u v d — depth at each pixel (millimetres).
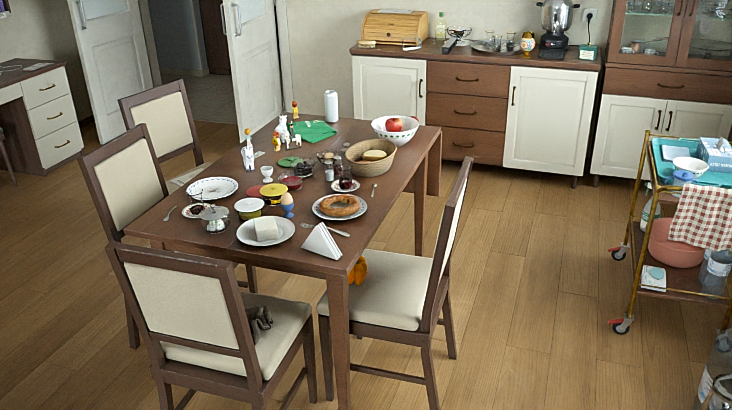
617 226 3554
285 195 2150
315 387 2361
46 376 2552
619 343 2651
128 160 2482
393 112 4138
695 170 2439
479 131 3989
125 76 4995
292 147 2766
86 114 5361
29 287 3146
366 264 2253
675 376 2458
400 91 4052
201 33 6508
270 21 4555
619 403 2342
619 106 3679
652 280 2589
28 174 4448
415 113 4094
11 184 4299
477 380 2481
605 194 3921
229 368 1926
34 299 3050
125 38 4927
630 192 3937
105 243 3532
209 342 1813
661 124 3633
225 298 1658
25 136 4280
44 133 4321
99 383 2512
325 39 4569
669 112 3583
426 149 2717
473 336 2726
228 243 2038
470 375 2508
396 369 2552
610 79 3619
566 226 3571
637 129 3697
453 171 4293
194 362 1965
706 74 3432
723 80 3405
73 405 2402
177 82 3163
